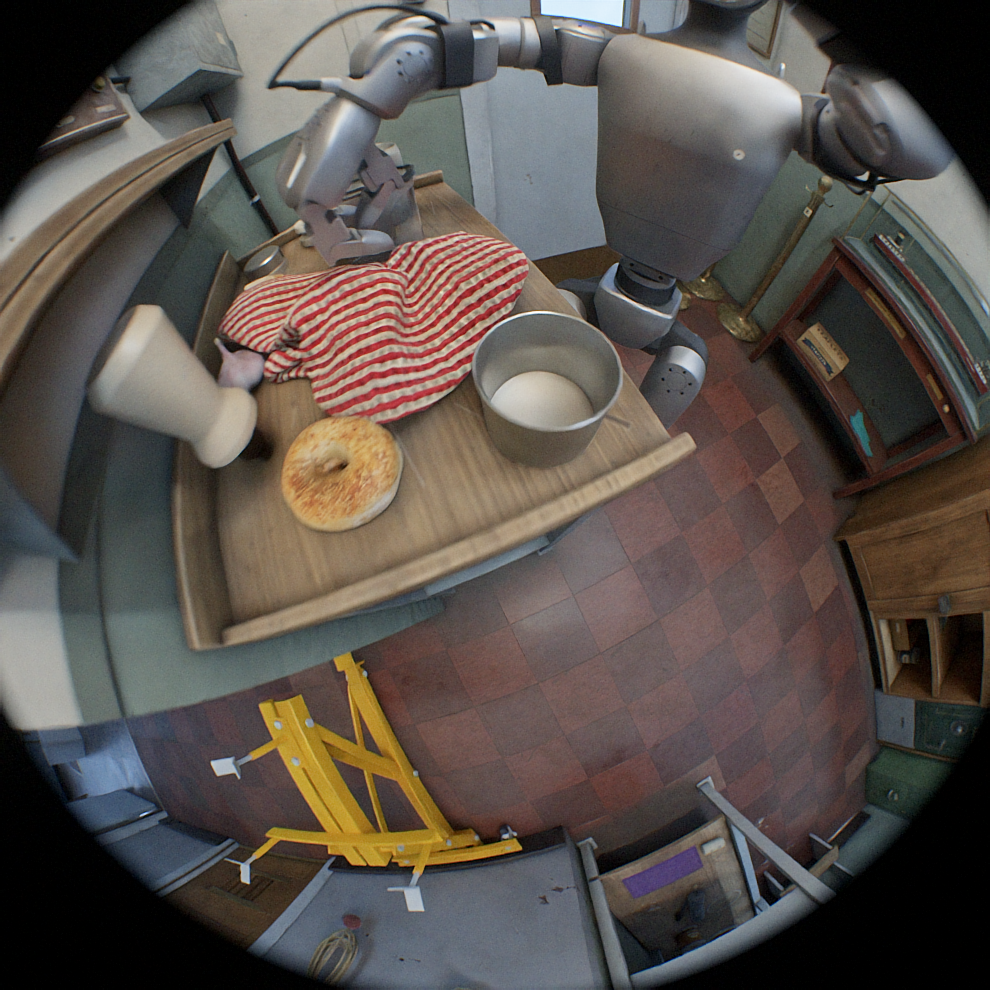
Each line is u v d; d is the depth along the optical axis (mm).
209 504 225
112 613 91
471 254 245
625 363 1273
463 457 236
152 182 73
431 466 235
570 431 168
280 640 254
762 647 814
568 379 251
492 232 343
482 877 446
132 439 156
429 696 870
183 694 114
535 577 1000
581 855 524
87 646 60
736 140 134
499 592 990
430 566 188
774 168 139
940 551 345
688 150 170
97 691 51
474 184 789
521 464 231
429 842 320
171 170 88
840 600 807
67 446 87
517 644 925
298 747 429
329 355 236
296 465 204
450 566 188
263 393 276
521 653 913
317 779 403
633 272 376
